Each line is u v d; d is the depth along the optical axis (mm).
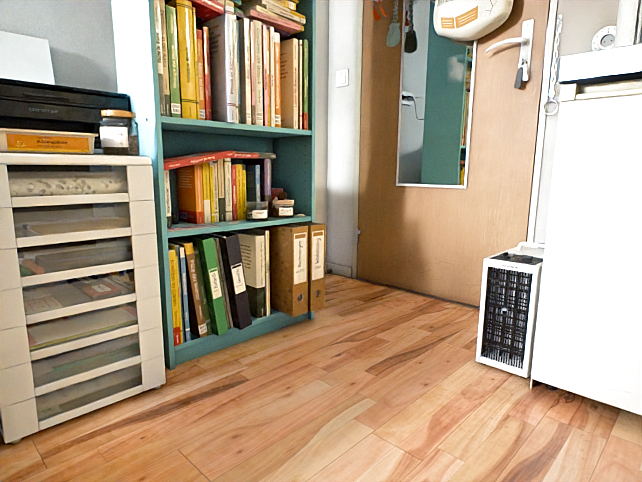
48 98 1037
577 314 994
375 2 1941
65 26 1332
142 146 1161
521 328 1217
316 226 1475
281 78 1454
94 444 889
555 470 822
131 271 1077
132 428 944
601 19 1355
